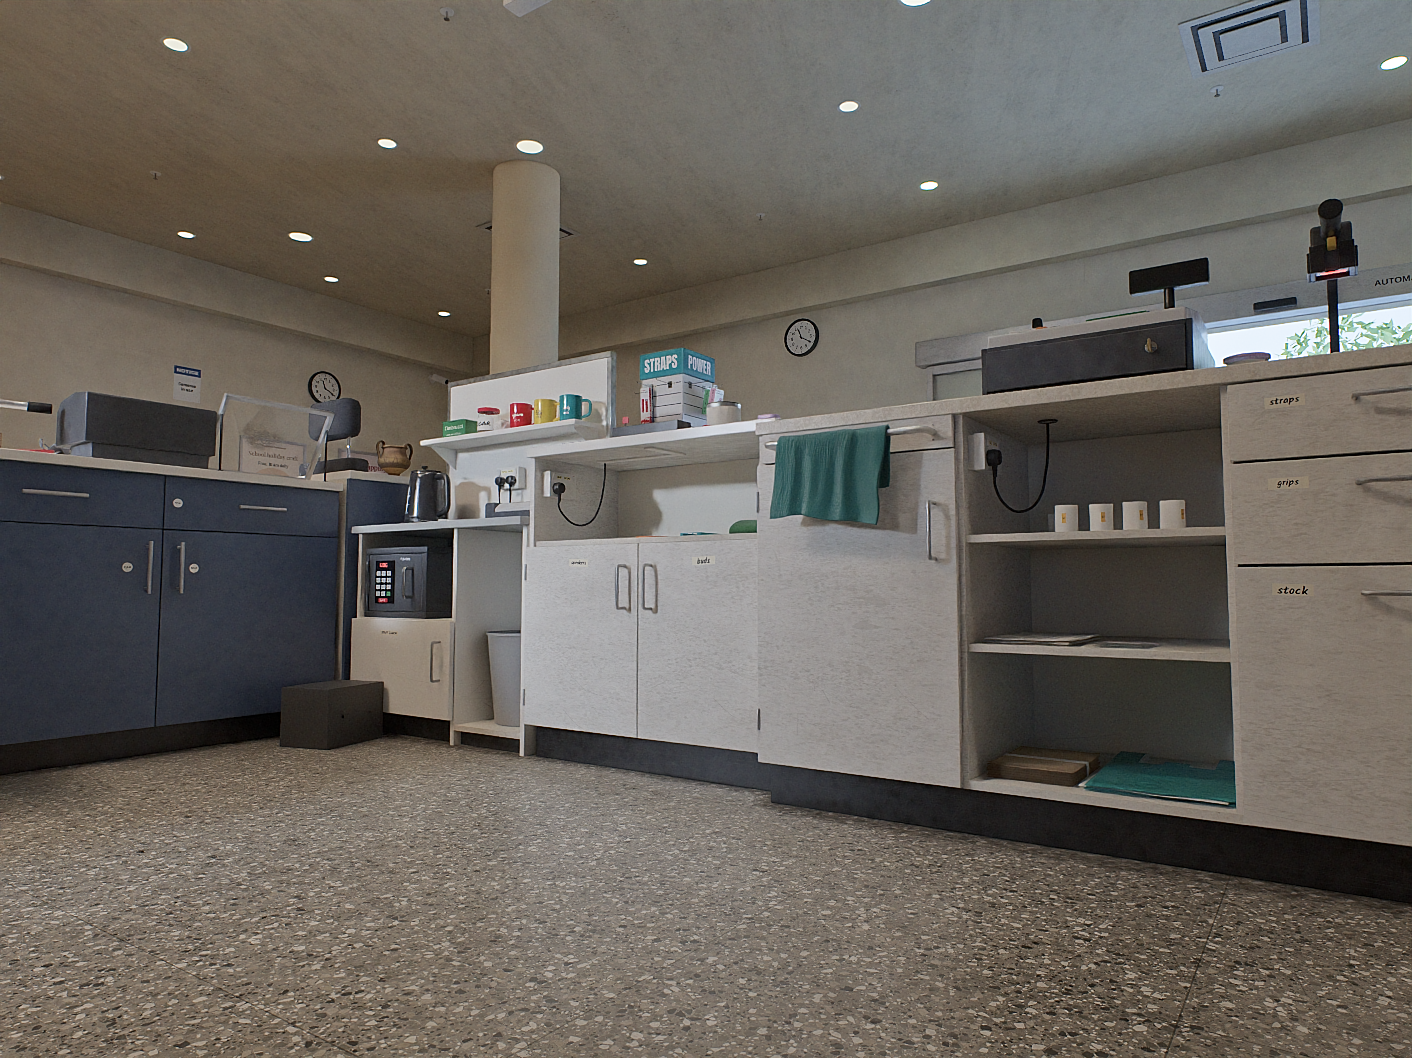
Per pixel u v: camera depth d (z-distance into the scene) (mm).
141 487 2757
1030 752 2033
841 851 1770
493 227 6162
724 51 4846
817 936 1340
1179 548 2118
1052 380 1813
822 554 2073
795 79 5114
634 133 5723
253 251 7734
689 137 5774
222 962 1248
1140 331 1725
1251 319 6021
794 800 2133
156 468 2781
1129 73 5055
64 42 4764
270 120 5561
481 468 3528
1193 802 1671
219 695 2925
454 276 8360
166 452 2839
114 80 5121
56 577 2565
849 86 5186
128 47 4808
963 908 1456
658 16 4548
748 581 2301
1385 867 1497
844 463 1972
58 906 1467
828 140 5813
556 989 1164
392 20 4580
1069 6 4471
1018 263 6869
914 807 1964
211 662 2908
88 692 2619
